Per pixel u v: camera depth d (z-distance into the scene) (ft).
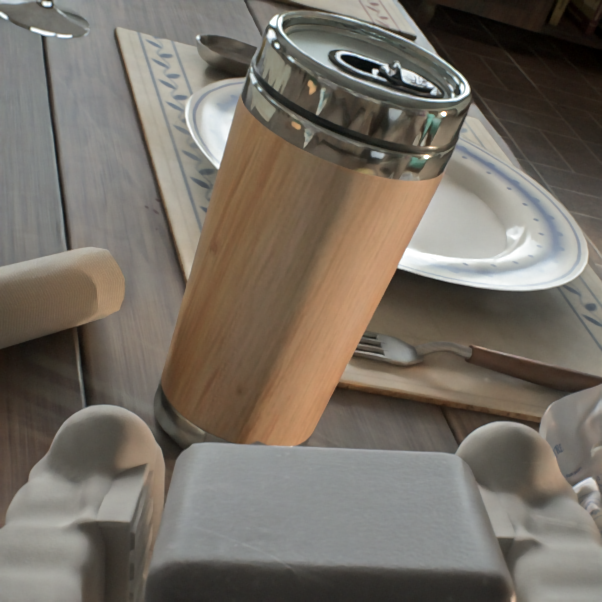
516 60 14.268
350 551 0.404
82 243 2.319
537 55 14.732
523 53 14.606
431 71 1.817
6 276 1.921
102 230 2.384
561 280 2.653
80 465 0.790
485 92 12.912
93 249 2.082
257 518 0.426
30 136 2.612
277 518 0.426
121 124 2.806
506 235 2.870
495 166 3.102
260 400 1.828
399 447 2.104
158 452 0.821
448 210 2.890
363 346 2.283
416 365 2.311
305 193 1.677
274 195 1.695
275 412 1.843
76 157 2.600
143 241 2.400
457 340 2.442
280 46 1.661
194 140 2.632
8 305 1.894
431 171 1.708
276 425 1.857
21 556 0.684
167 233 2.457
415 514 0.435
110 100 2.895
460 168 3.060
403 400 2.230
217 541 0.407
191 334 1.841
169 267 2.350
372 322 2.391
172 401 1.890
